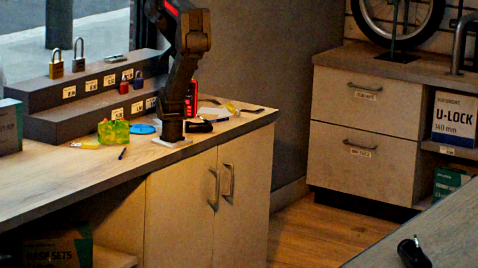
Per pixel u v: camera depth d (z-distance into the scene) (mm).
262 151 4032
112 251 3612
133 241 3580
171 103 3578
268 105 4833
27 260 3383
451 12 5008
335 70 4928
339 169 5013
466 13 4976
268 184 4110
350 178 4996
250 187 4009
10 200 3101
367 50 5102
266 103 4816
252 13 4595
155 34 4234
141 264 3583
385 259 2110
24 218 3030
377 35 4999
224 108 4027
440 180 4867
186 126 3726
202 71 4374
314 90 4997
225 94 4538
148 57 4046
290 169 5095
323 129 5013
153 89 3937
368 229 4896
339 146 4991
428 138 4883
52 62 3698
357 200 5058
